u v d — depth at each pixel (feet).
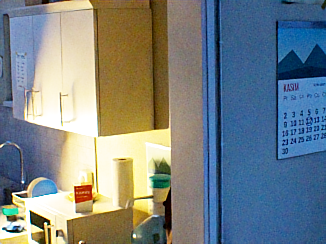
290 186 6.937
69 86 9.995
